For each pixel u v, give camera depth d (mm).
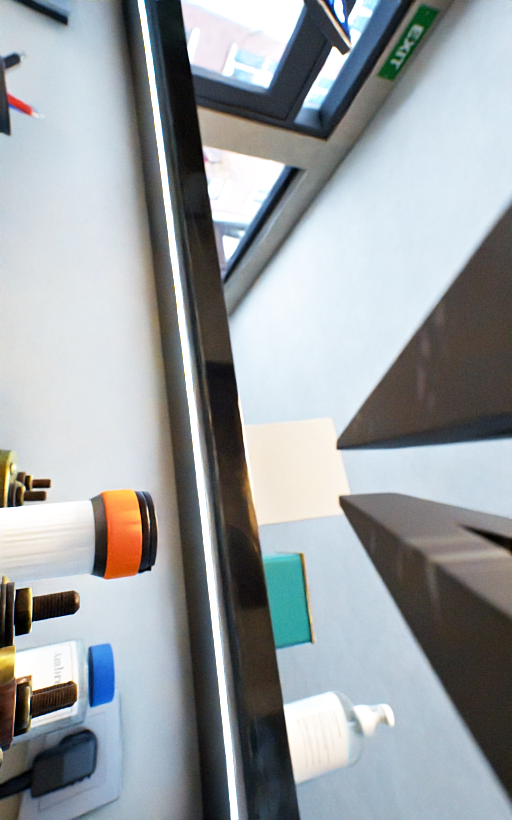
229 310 4400
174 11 733
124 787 543
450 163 2237
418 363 53
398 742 2564
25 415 624
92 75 842
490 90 2085
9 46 796
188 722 582
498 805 2108
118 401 674
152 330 730
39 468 609
